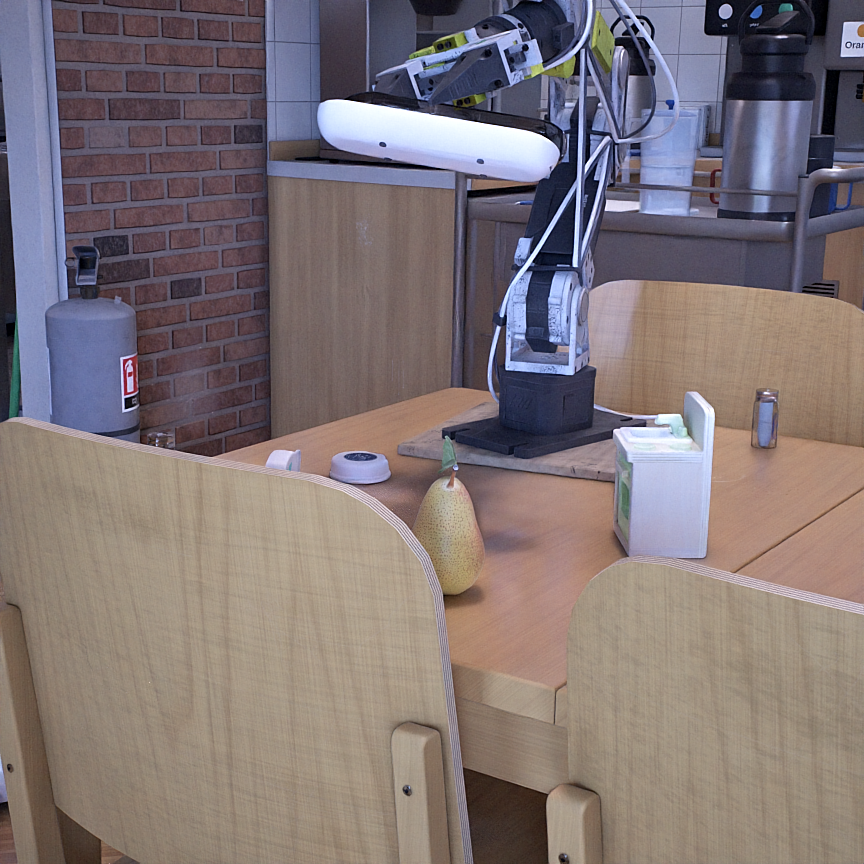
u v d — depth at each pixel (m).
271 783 1.066
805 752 0.781
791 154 2.800
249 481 0.977
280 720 1.041
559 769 1.069
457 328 3.208
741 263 2.839
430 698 0.990
